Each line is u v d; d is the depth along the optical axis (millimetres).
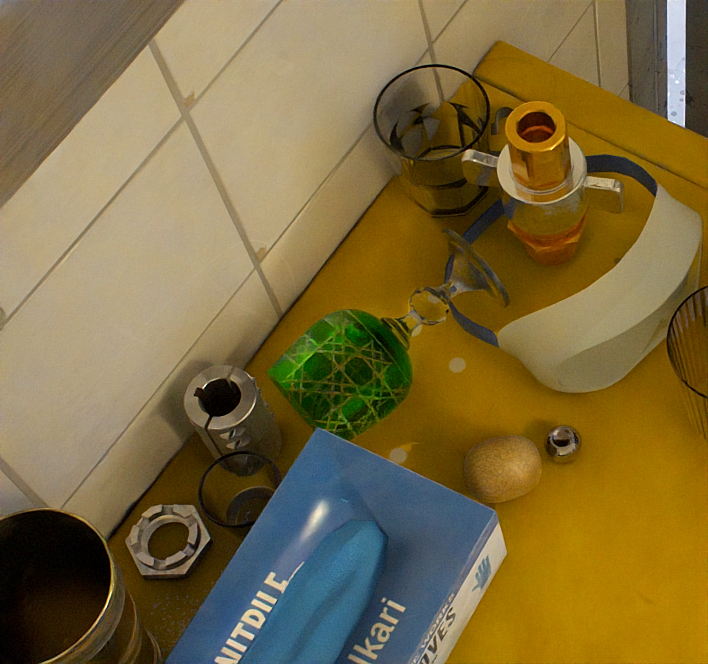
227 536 1100
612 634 1057
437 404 1134
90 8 829
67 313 943
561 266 1177
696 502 1093
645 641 1054
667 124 1225
